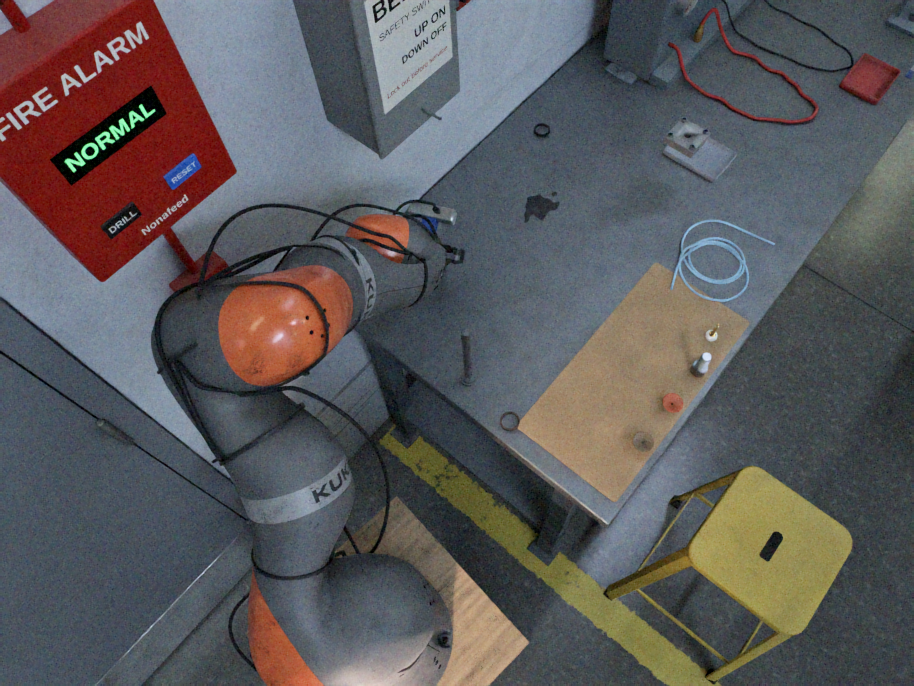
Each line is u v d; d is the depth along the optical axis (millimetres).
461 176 1617
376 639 866
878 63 1734
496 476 1988
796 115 1677
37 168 750
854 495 2162
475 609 1283
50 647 1459
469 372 1348
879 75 1726
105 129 787
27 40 699
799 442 2242
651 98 1711
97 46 723
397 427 2248
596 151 1641
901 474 2188
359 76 1007
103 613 1553
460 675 1235
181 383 779
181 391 796
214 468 1598
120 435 1213
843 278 2508
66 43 697
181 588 1798
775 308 2460
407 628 889
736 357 2380
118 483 1312
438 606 1247
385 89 1045
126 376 1170
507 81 1609
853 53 1766
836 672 1944
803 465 2209
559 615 2030
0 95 674
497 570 2090
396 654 882
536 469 1311
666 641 1991
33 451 1083
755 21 1824
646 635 2000
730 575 1451
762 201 1566
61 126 744
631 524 2141
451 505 2180
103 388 1124
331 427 1982
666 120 1678
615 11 1642
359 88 1033
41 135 732
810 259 2547
